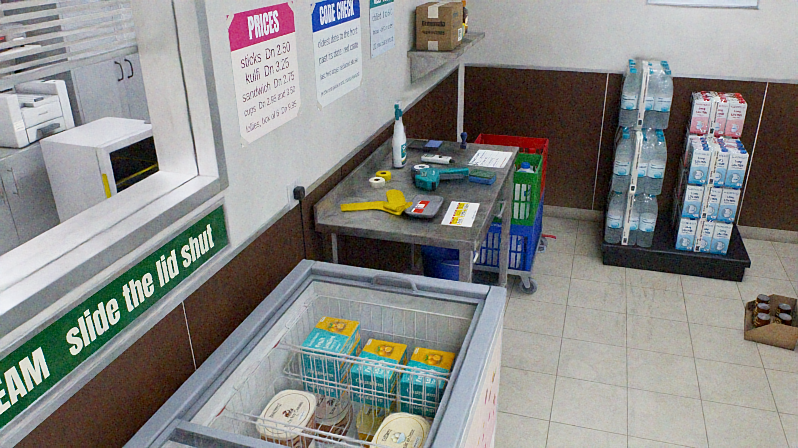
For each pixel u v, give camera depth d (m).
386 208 2.174
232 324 1.701
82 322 1.170
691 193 3.351
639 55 3.685
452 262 2.771
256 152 1.728
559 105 3.949
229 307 1.676
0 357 0.997
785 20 3.370
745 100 3.596
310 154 2.061
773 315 3.109
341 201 2.263
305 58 1.946
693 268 3.480
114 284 1.243
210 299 1.584
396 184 2.406
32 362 1.065
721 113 3.385
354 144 2.430
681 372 2.733
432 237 1.986
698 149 3.262
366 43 2.428
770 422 2.430
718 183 3.284
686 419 2.465
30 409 1.066
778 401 2.539
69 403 1.158
